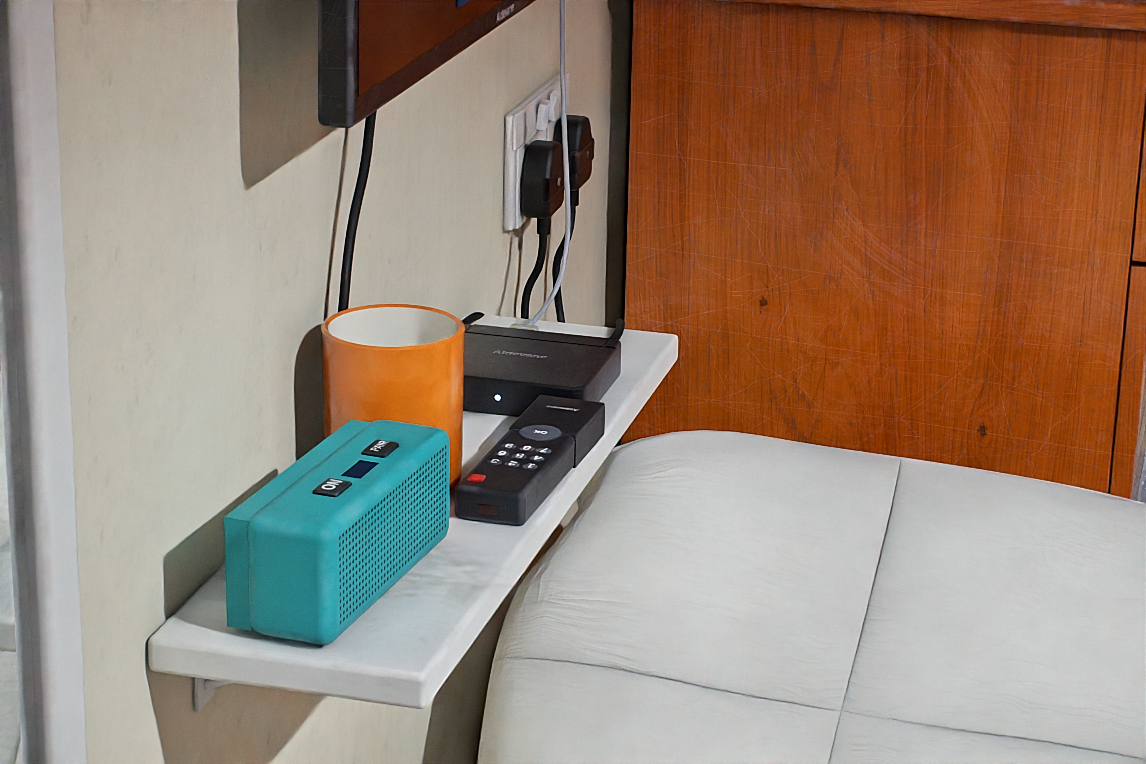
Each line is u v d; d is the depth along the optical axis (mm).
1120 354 2126
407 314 1557
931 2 2056
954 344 2158
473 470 1515
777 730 1749
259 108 1425
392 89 1419
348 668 1322
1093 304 2118
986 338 2150
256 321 1454
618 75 2209
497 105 1868
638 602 1795
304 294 1524
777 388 2211
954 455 2189
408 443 1422
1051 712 1734
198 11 1330
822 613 1794
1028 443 2169
